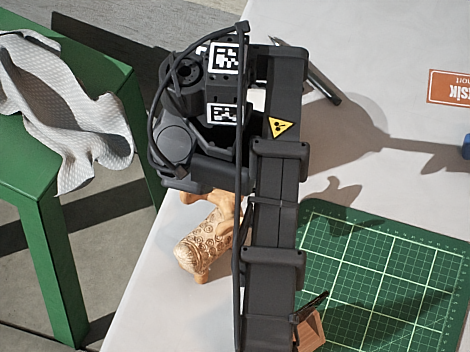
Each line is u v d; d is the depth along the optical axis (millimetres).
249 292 931
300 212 1485
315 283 1438
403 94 1575
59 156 1869
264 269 941
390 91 1578
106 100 1850
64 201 2348
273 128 1009
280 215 967
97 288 2256
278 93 1027
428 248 1461
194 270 1402
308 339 1391
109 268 2277
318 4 1648
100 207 2341
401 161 1525
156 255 1460
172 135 1086
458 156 1529
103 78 1941
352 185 1508
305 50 1047
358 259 1454
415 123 1553
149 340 1405
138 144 2088
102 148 1825
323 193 1502
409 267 1448
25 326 2219
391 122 1554
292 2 1649
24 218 1900
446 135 1545
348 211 1486
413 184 1509
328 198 1499
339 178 1513
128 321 1417
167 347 1401
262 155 994
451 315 1418
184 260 1386
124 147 1863
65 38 1980
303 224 1477
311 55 1606
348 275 1443
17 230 2316
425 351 1396
